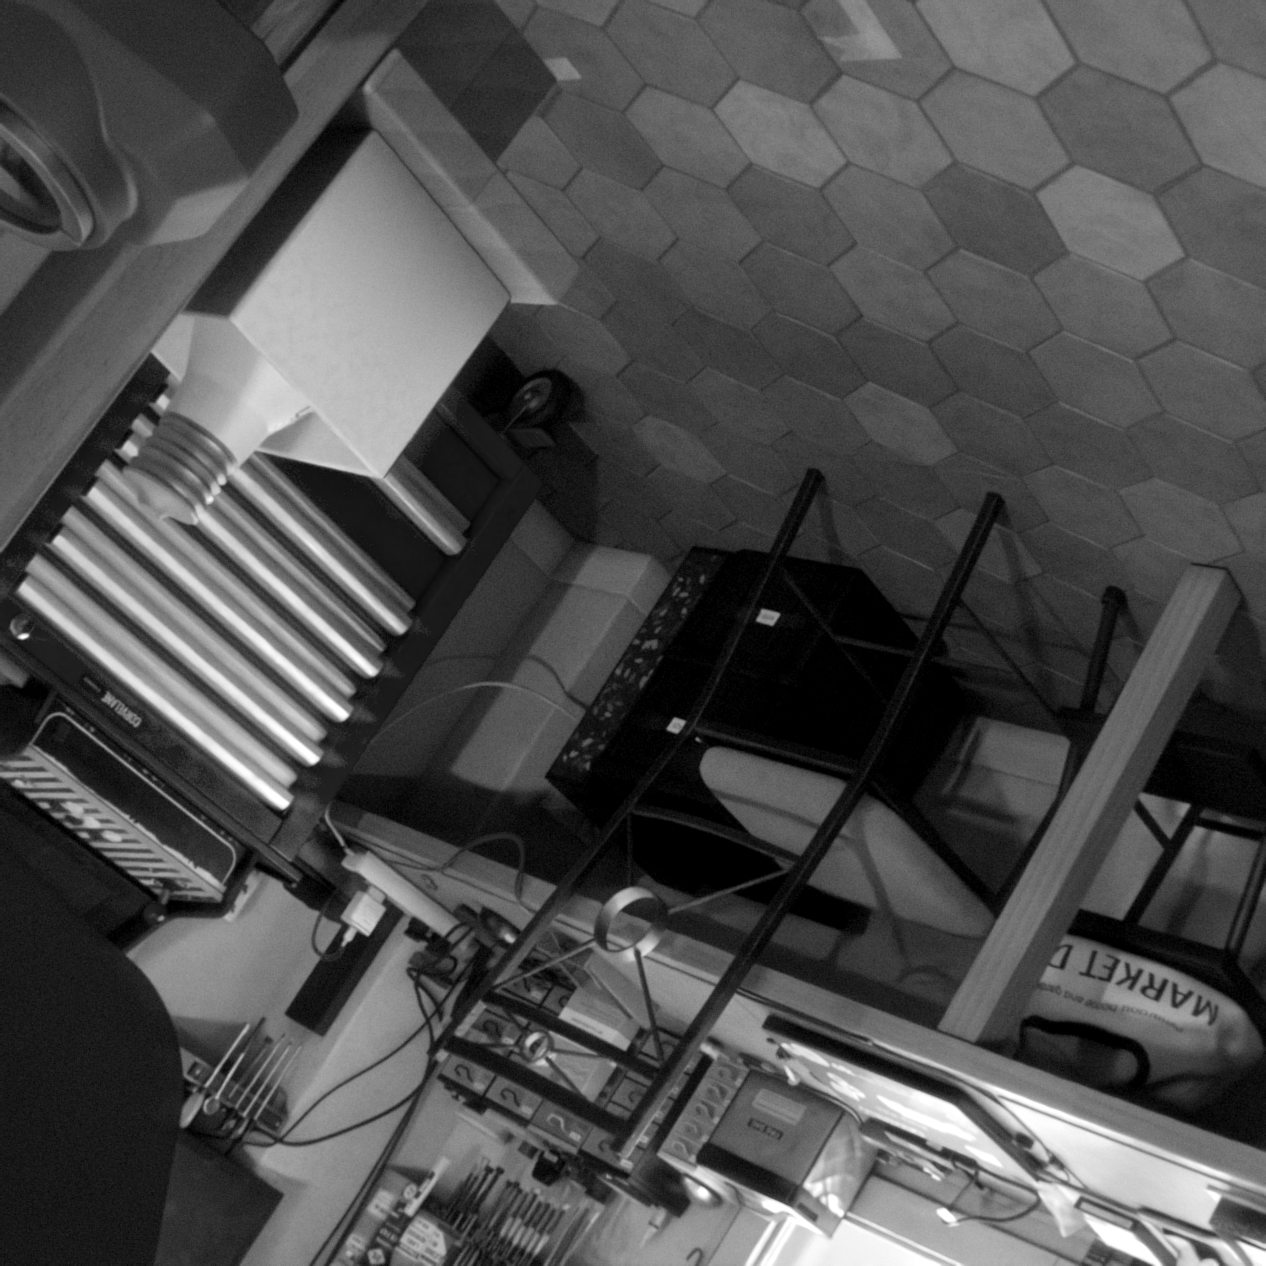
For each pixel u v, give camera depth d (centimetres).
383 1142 351.6
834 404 279.8
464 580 313.6
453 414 307.8
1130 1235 248.0
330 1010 344.0
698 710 292.1
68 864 290.4
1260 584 255.1
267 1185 327.8
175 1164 326.1
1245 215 194.2
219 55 21.4
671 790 314.9
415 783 372.2
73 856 289.9
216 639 288.6
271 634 292.4
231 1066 350.2
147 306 50.4
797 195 238.6
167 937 341.9
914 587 317.8
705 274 268.3
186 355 60.6
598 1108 248.6
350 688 305.4
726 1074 321.4
